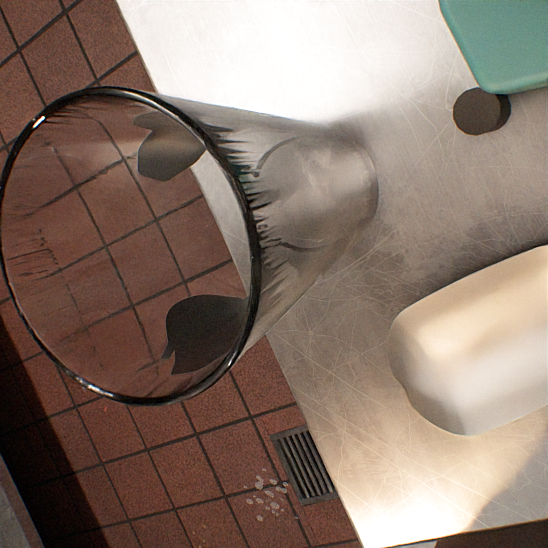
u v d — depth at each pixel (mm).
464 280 275
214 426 1519
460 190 286
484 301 282
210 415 1516
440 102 282
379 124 295
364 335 321
